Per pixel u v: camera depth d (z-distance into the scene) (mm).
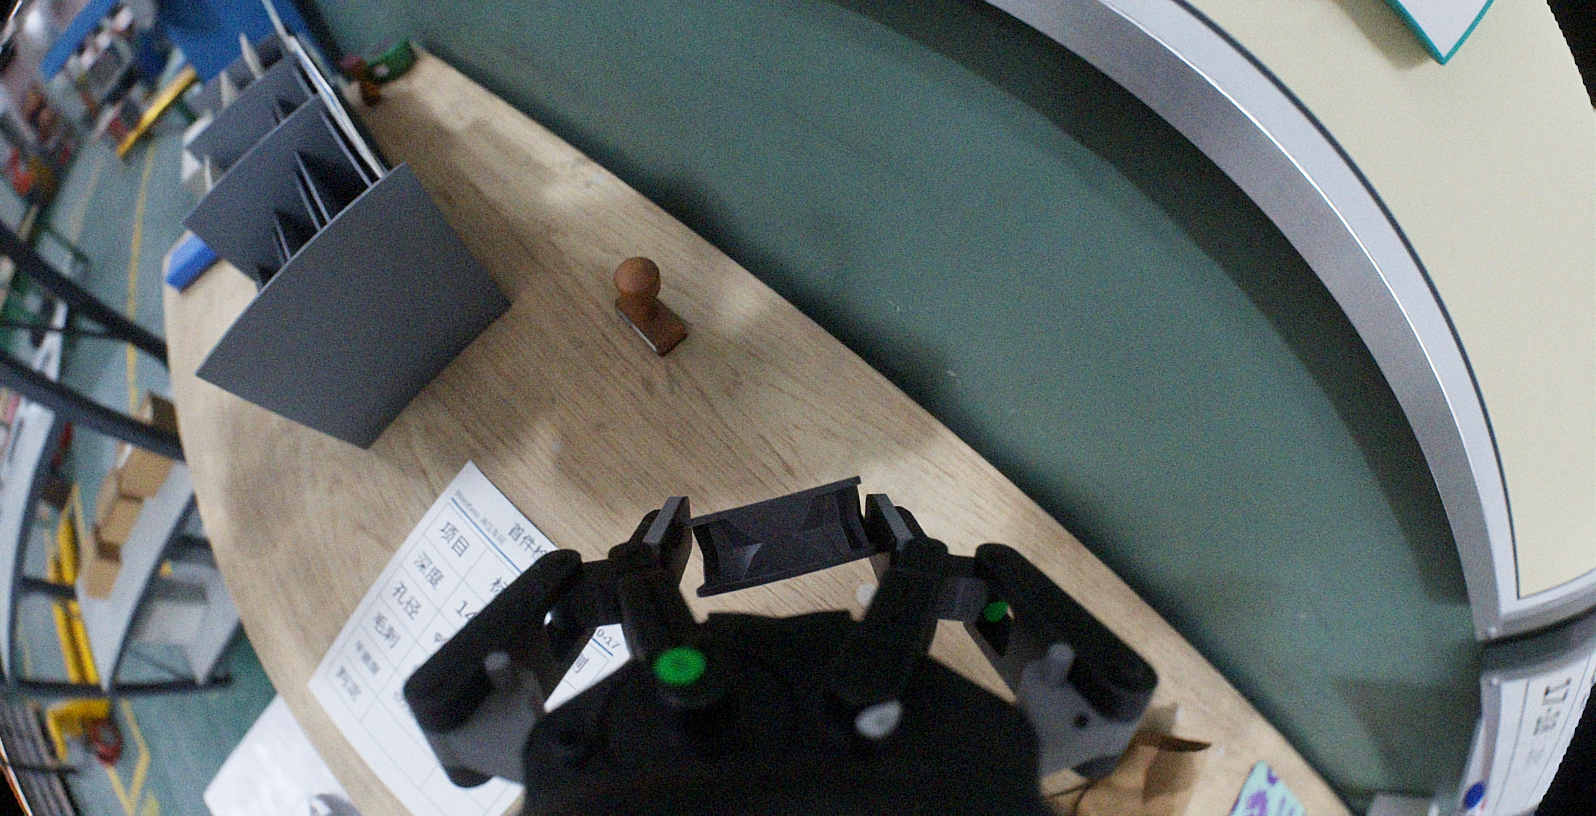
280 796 189
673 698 54
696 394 261
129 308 1022
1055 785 193
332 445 220
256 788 181
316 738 152
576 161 320
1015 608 86
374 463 221
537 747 50
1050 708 61
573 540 224
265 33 641
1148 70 72
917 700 62
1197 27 58
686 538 147
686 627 74
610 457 242
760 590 226
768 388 267
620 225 300
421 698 53
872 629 73
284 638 170
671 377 263
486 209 296
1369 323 60
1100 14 70
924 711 59
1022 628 83
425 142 321
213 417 207
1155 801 171
